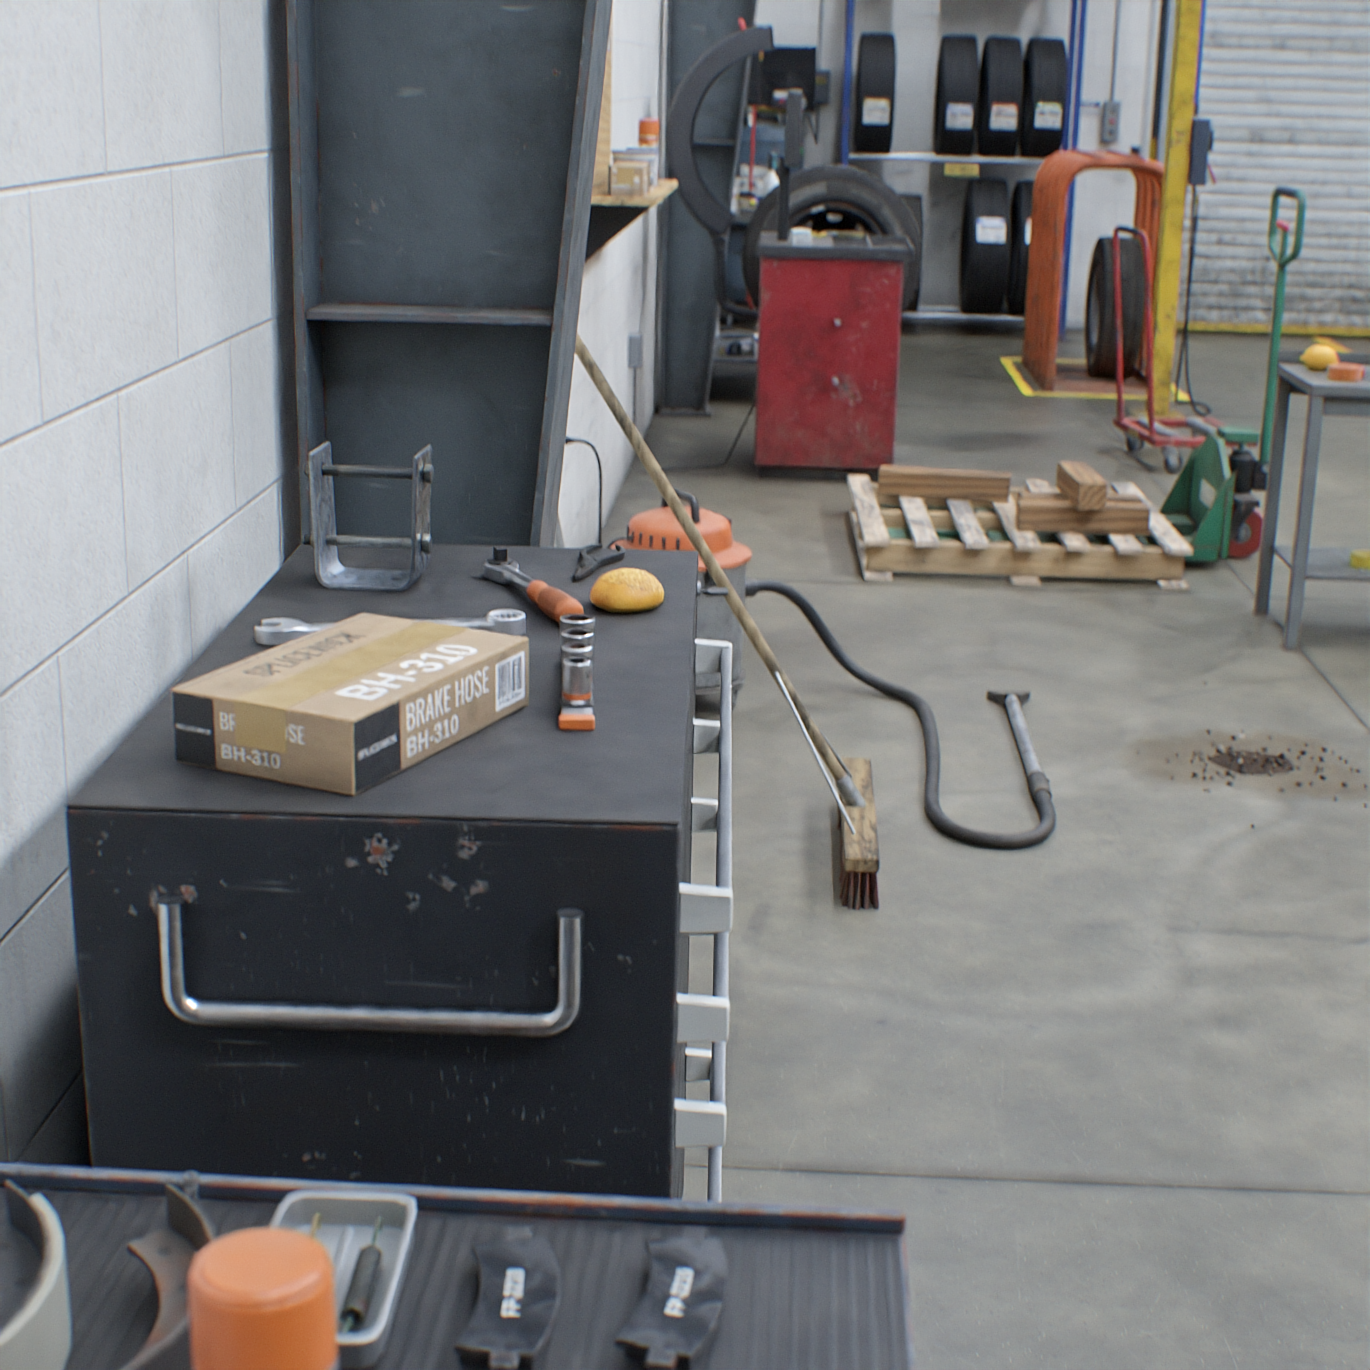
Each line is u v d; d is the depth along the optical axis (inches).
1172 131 370.69
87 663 75.44
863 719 200.28
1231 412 392.85
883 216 329.08
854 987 141.44
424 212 101.79
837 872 161.79
